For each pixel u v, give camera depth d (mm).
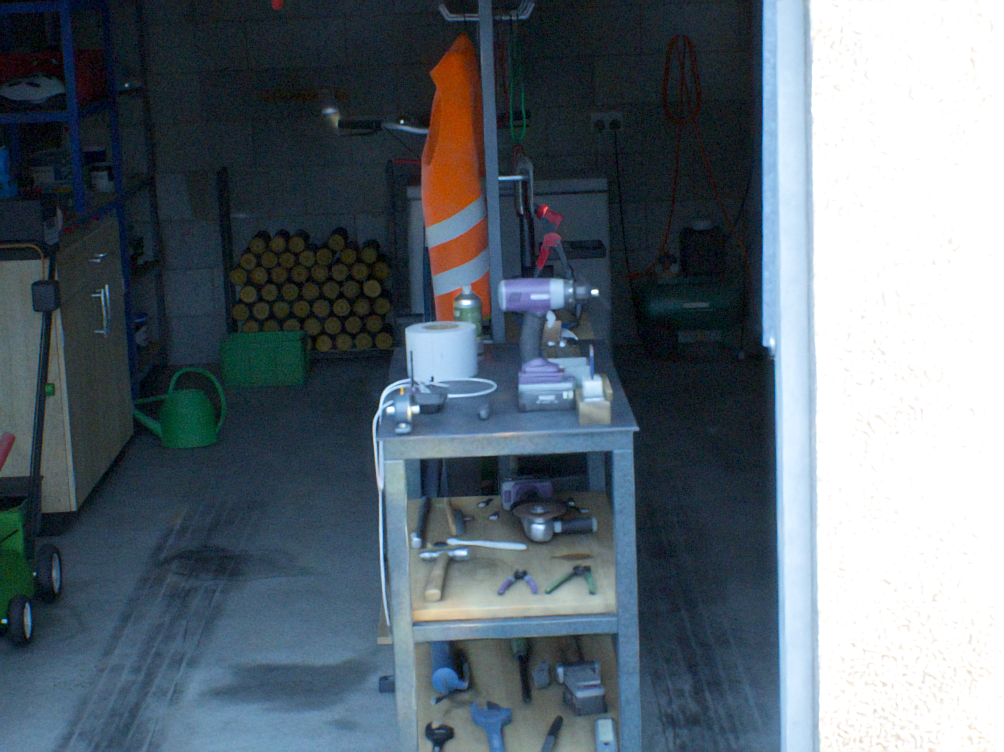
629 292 9674
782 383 3750
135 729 4897
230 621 5709
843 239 3643
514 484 4764
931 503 3736
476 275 5095
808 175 3671
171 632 5631
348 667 5285
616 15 9435
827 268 3652
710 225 9391
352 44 9432
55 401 6603
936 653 3789
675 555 6185
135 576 6187
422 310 9051
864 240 3644
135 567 6284
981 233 3646
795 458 3776
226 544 6505
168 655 5436
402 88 9474
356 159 9530
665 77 9456
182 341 9669
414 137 9517
